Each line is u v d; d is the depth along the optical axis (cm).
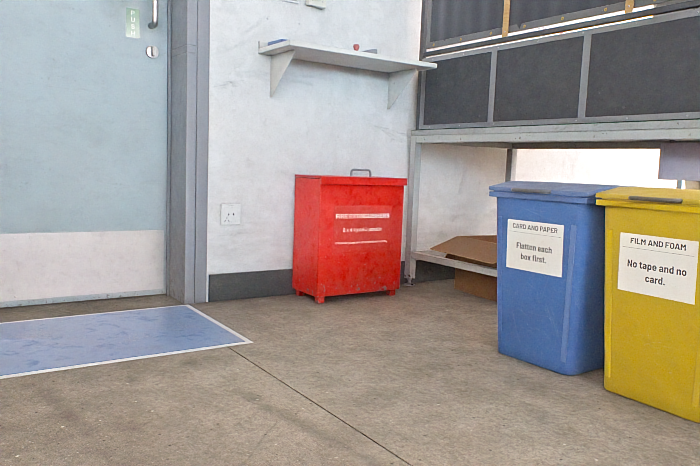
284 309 250.4
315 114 277.6
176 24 250.9
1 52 224.9
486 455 129.6
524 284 191.2
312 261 262.9
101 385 160.6
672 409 155.9
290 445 130.6
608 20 217.6
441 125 287.5
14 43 226.8
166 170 262.2
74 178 242.7
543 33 240.0
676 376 154.3
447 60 283.4
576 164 384.1
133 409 146.2
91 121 243.9
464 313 255.7
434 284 316.6
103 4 241.9
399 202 280.1
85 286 249.1
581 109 226.9
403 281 315.1
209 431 135.8
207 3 244.4
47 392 154.8
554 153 371.4
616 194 163.2
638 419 152.2
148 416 142.6
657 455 133.2
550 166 370.7
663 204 153.0
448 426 143.3
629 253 162.1
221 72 251.3
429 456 128.1
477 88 268.8
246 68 257.1
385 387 166.7
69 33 236.4
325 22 275.4
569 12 231.2
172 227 262.1
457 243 293.7
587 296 179.9
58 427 135.3
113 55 245.8
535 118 244.0
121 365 176.4
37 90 232.5
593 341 185.4
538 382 175.7
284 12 263.9
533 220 186.7
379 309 256.8
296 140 273.6
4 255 232.1
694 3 193.8
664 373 156.9
